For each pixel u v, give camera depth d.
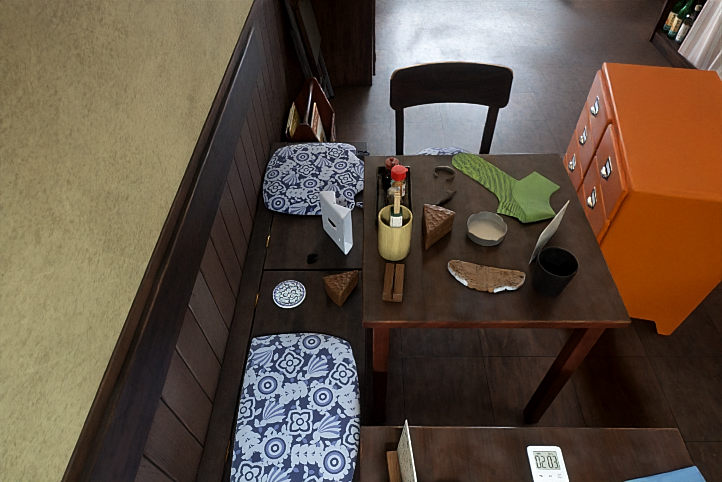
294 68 2.529
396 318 1.049
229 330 1.358
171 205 0.970
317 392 1.186
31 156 0.572
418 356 1.748
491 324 1.043
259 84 1.738
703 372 1.670
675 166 1.383
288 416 1.147
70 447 0.642
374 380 1.329
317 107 2.382
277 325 1.360
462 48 3.314
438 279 1.116
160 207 0.920
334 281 1.376
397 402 1.635
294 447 1.098
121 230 0.776
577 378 1.671
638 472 0.824
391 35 3.483
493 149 2.549
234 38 1.424
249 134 1.593
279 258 1.527
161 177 0.925
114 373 0.740
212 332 1.213
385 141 2.628
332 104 2.895
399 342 1.790
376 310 1.065
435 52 3.288
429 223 1.148
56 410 0.615
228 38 1.364
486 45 3.331
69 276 0.643
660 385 1.644
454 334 1.805
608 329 1.797
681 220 1.364
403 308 1.066
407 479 0.752
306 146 1.865
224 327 1.311
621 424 1.560
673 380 1.654
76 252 0.658
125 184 0.790
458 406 1.618
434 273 1.129
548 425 1.566
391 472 0.809
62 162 0.630
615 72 1.743
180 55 1.021
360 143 1.920
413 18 3.662
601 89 1.720
